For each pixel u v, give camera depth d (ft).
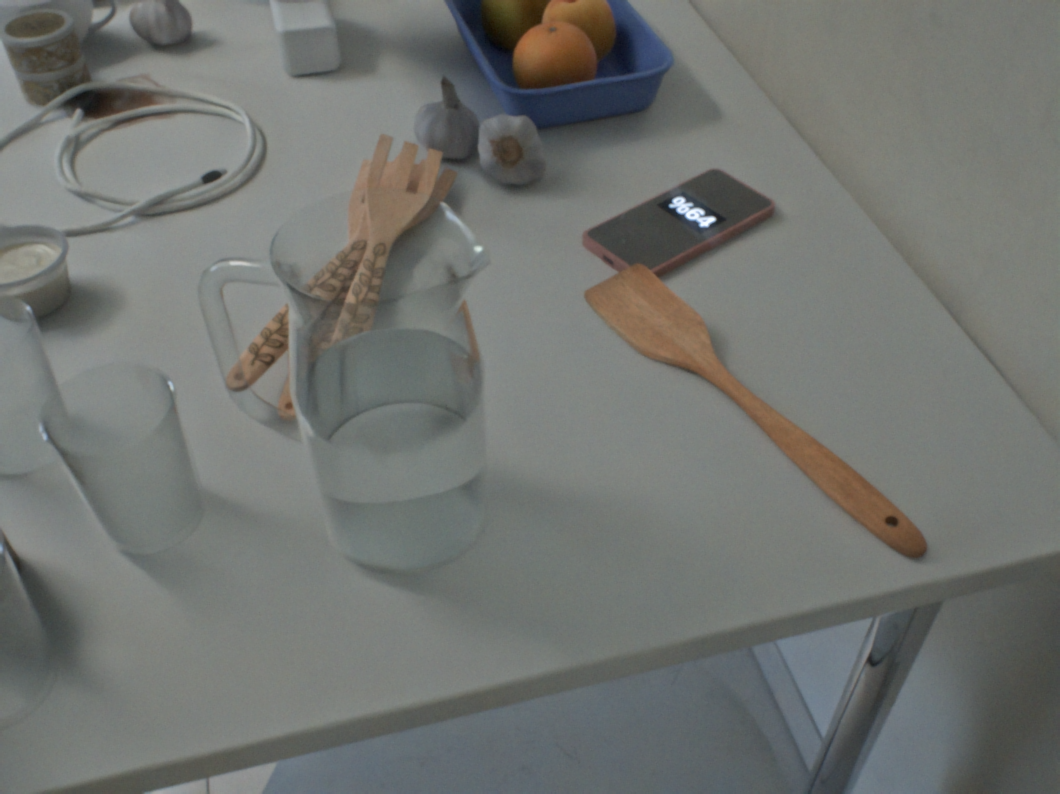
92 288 2.578
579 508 2.076
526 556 1.994
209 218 2.784
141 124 3.128
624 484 2.119
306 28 3.226
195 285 2.583
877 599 1.933
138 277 2.607
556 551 2.002
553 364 2.373
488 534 2.032
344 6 3.688
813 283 2.573
